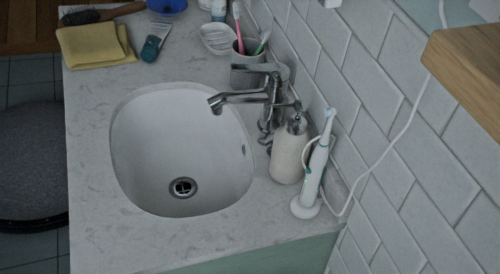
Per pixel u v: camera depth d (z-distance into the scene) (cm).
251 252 77.5
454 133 50.1
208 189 100.5
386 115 62.0
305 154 78.2
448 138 51.1
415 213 59.3
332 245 85.1
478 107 25.0
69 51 101.9
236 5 94.5
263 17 104.1
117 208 76.8
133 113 101.9
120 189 79.6
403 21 55.3
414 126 56.6
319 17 76.8
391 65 59.1
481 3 43.3
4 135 167.3
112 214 75.9
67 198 166.6
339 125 75.9
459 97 26.2
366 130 67.7
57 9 271.2
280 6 93.0
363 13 63.7
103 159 84.1
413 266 61.9
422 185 57.0
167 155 106.3
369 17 62.4
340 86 73.4
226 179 102.2
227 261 77.1
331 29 73.4
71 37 106.0
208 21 120.4
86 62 101.3
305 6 81.5
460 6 47.2
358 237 76.0
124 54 103.8
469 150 48.4
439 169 53.4
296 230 76.7
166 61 106.6
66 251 163.1
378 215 68.4
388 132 62.6
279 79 82.5
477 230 49.3
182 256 71.6
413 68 55.0
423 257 59.5
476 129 47.0
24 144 165.3
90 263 69.6
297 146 76.4
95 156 84.4
